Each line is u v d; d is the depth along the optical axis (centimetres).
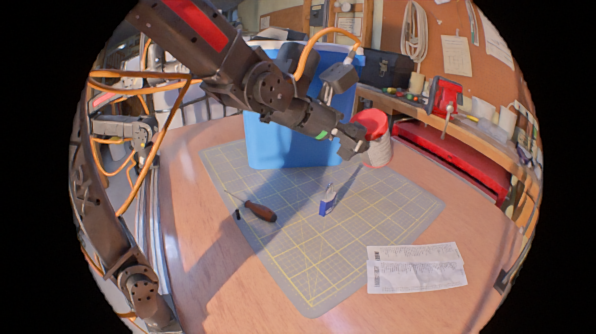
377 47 160.1
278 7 257.9
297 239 39.6
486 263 31.8
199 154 64.2
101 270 10.2
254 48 20.1
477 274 30.1
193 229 39.4
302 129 32.3
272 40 43.8
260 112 23.9
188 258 33.4
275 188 52.2
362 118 41.4
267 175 56.6
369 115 41.1
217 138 75.0
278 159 58.1
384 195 51.9
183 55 15.7
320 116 31.9
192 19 12.9
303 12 206.4
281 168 59.8
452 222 43.9
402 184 56.3
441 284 30.2
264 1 283.7
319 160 60.6
